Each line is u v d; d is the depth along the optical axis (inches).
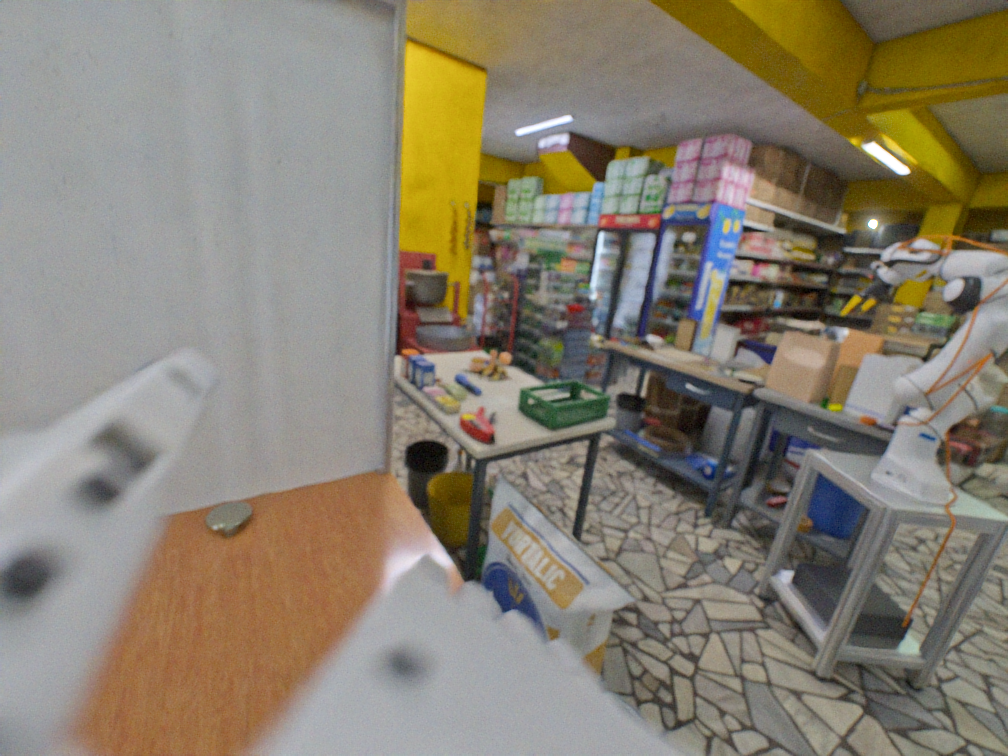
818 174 225.08
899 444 54.79
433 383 66.96
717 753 47.21
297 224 33.15
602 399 61.48
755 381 83.57
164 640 23.98
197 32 26.77
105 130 25.86
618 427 116.10
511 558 46.12
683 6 77.94
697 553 80.34
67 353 27.84
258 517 34.83
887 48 107.12
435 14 119.76
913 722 53.01
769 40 85.84
